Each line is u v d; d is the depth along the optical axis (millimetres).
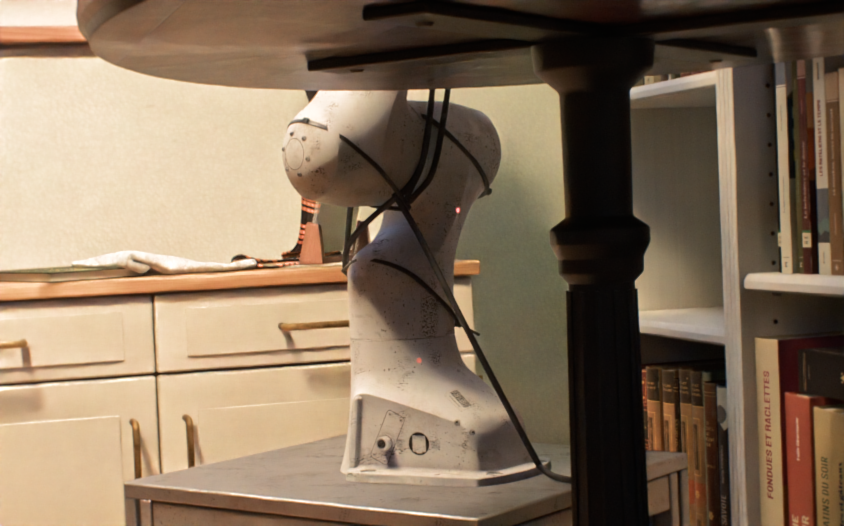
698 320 1895
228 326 2112
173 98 2475
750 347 1696
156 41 1008
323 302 2149
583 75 1034
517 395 2655
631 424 1057
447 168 1624
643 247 1054
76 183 2435
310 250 2216
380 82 1401
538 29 969
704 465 1874
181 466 2102
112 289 2061
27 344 2010
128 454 2081
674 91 1825
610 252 1040
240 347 2118
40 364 2042
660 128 2097
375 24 966
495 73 1358
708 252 2122
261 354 2129
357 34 1016
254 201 2516
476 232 2626
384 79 1371
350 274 1634
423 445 1575
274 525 1519
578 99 1047
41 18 2491
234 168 2506
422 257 1605
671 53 1166
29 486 2042
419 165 1593
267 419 2131
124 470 2080
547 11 938
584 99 1045
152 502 1623
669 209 2103
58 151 2426
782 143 1643
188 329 2097
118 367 2074
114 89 2448
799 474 1630
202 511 1578
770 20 969
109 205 2450
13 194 2408
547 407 2671
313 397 2152
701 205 2117
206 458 2108
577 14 959
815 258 1611
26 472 2040
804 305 1714
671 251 2106
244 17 906
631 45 1030
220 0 831
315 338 2147
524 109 2645
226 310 2111
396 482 1563
